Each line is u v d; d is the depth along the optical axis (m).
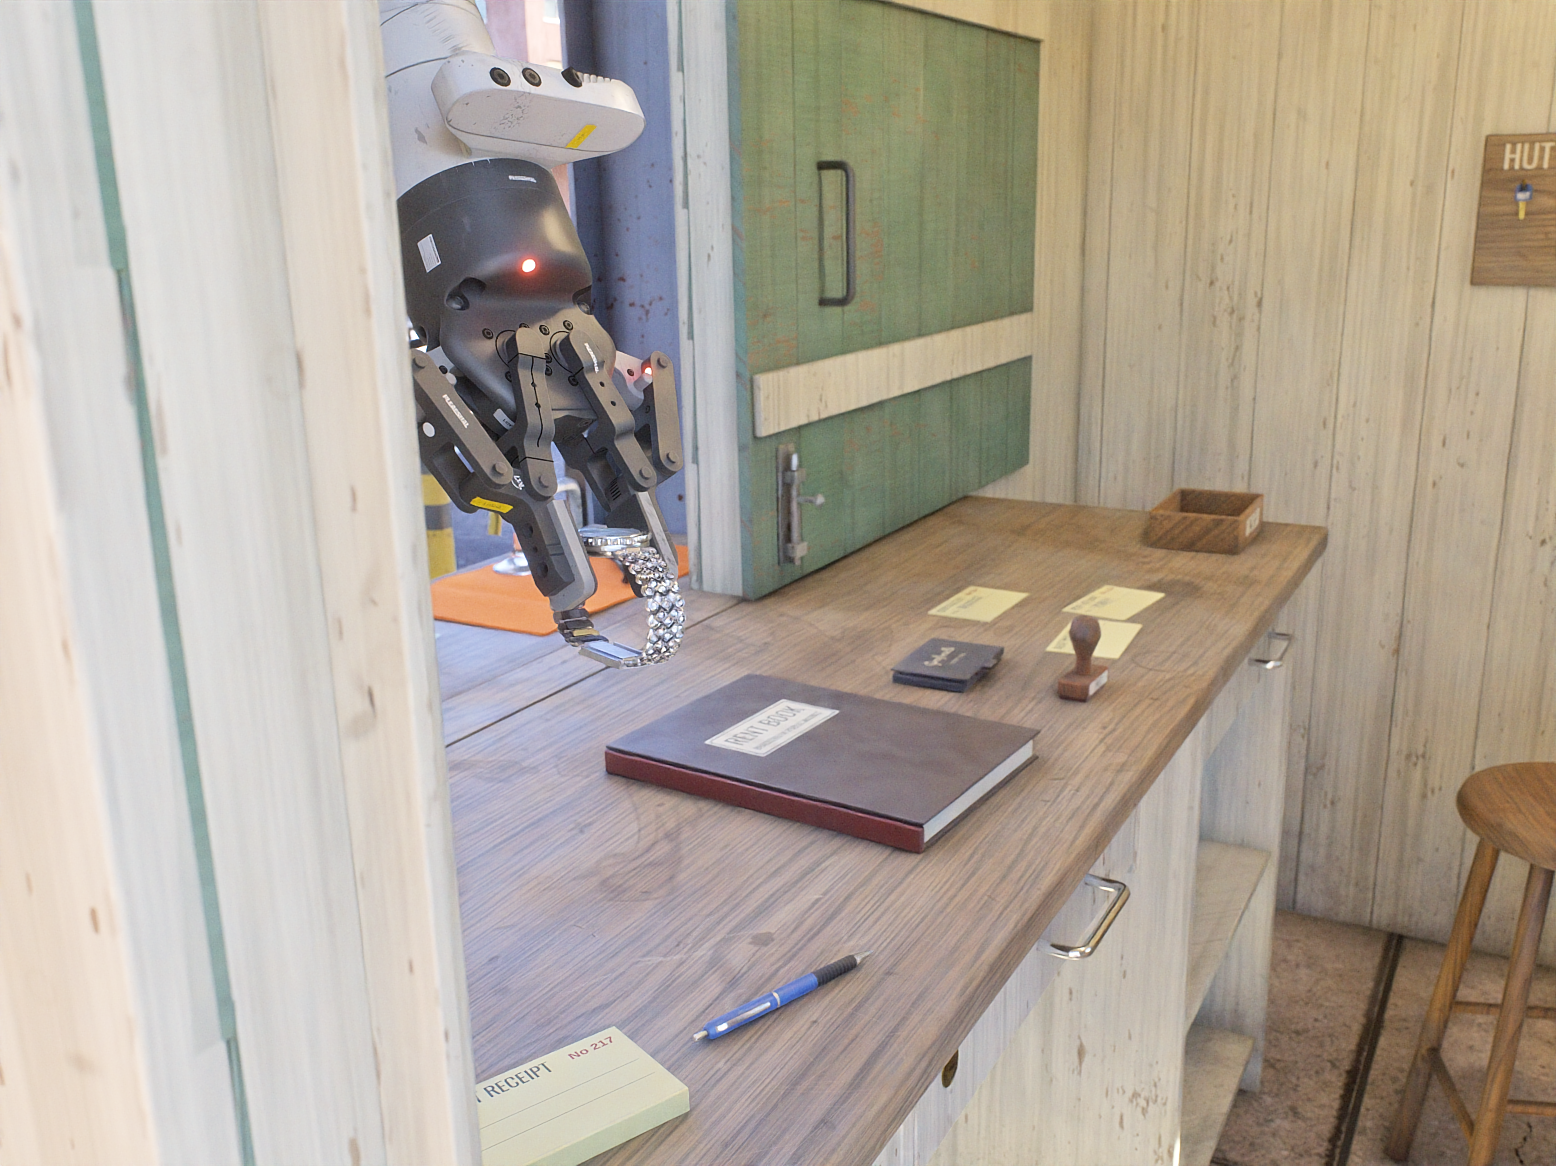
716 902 0.957
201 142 0.248
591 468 0.568
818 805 1.061
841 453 1.811
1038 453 2.563
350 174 0.253
